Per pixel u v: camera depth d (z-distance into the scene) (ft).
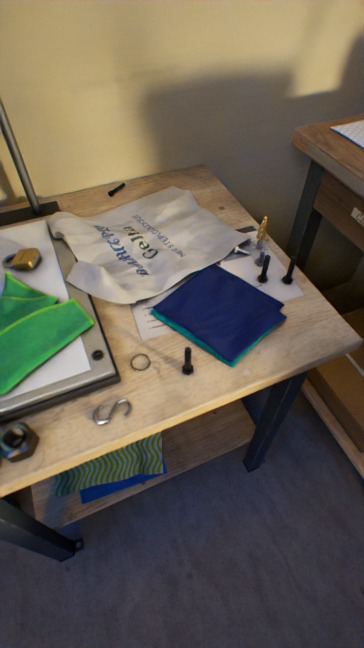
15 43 1.988
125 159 2.719
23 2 1.883
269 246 2.344
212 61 2.464
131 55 2.248
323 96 3.013
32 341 1.683
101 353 1.695
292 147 3.268
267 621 3.057
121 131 2.558
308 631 3.019
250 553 3.361
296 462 3.881
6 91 2.127
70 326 1.769
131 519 3.530
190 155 2.913
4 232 2.248
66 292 1.933
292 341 1.871
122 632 3.008
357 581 3.234
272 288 2.106
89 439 1.542
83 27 2.055
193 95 2.578
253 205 3.594
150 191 2.735
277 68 2.682
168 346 1.845
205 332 1.845
